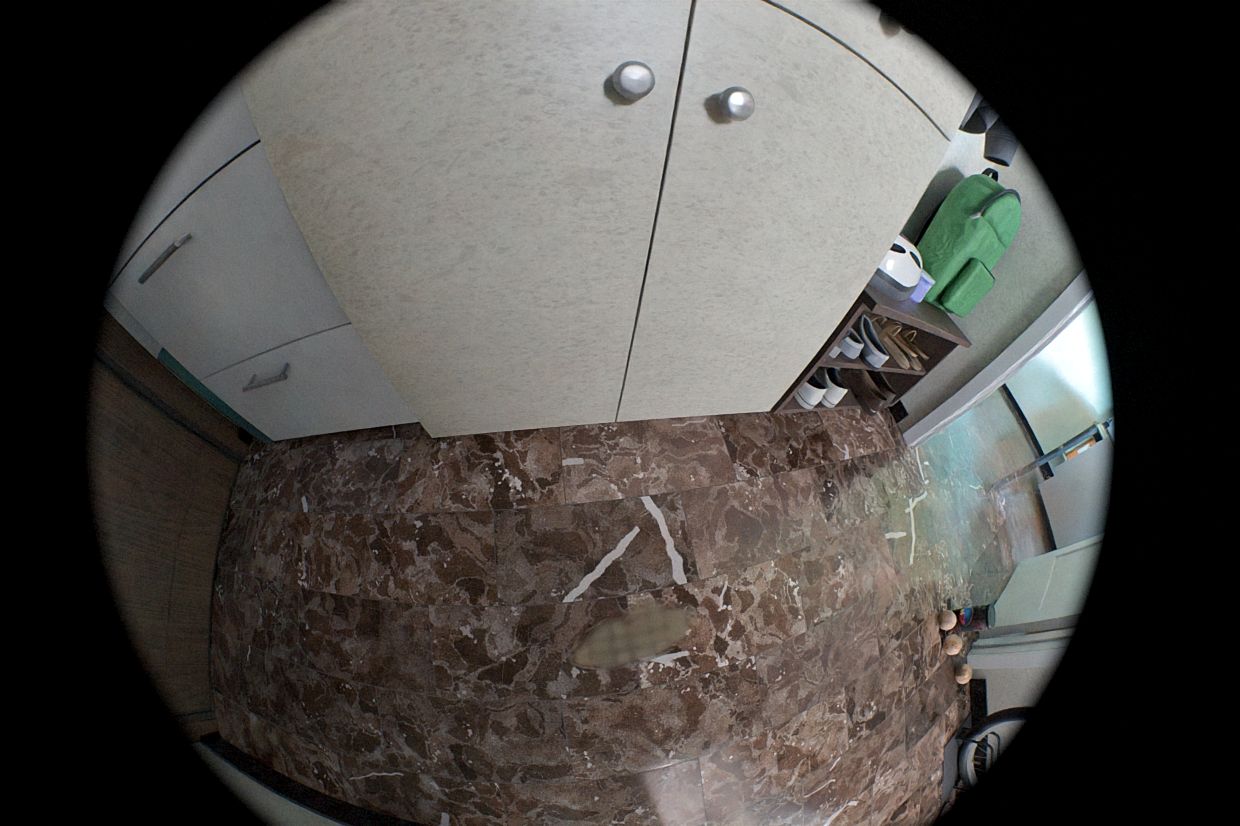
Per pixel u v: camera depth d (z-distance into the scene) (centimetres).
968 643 35.1
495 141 16.6
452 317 33.6
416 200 19.5
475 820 22.7
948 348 50.4
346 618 41.8
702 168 20.6
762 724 36.5
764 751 32.9
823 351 50.1
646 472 65.0
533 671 43.0
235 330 25.3
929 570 51.3
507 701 39.2
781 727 35.5
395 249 23.3
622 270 31.7
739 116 13.6
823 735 32.6
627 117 16.0
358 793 19.5
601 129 17.0
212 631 26.5
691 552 56.5
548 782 30.3
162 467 23.1
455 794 25.7
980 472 72.5
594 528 58.2
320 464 58.7
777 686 40.9
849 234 25.2
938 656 36.3
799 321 40.6
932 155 11.1
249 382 33.3
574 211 24.5
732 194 23.0
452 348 38.2
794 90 11.4
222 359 27.9
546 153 18.6
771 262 30.8
